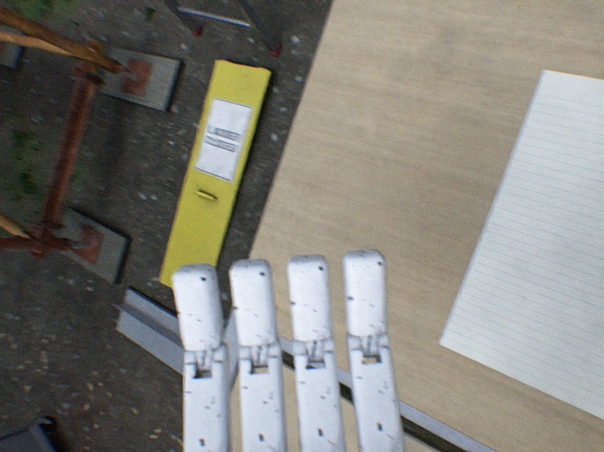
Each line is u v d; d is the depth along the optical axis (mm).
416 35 355
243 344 141
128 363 1767
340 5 389
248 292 135
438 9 348
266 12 1551
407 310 345
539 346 301
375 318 139
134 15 1880
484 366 317
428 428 345
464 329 324
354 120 376
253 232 1520
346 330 368
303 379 138
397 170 356
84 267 1931
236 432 414
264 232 412
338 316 372
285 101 1491
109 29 1953
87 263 1864
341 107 383
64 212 2022
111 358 1815
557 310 297
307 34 1466
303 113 400
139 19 1863
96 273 1832
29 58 2247
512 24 321
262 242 413
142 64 1770
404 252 349
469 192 329
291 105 1479
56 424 1965
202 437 133
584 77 297
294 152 402
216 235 1568
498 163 321
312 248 388
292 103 1478
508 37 322
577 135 297
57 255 2028
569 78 301
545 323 300
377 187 363
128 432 1746
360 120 374
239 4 1252
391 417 133
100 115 1943
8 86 2326
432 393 333
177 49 1744
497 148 321
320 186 388
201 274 134
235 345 421
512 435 305
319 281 135
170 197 1712
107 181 1892
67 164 1638
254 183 1530
